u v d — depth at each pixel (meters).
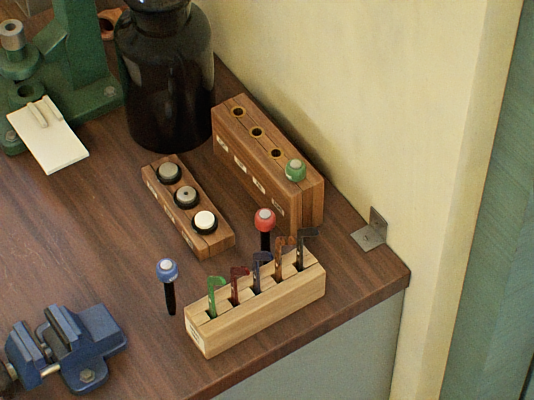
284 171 1.302
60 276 1.314
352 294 1.296
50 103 1.407
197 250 1.313
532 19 0.990
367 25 1.155
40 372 1.209
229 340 1.242
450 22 1.025
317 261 1.267
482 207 1.203
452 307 1.351
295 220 1.316
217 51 1.529
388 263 1.321
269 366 1.283
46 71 1.487
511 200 1.149
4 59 1.394
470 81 1.039
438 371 1.461
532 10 0.985
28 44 1.409
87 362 1.231
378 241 1.338
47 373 1.211
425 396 1.495
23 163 1.417
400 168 1.231
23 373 1.181
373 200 1.323
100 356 1.236
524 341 1.381
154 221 1.361
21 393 1.223
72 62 1.428
